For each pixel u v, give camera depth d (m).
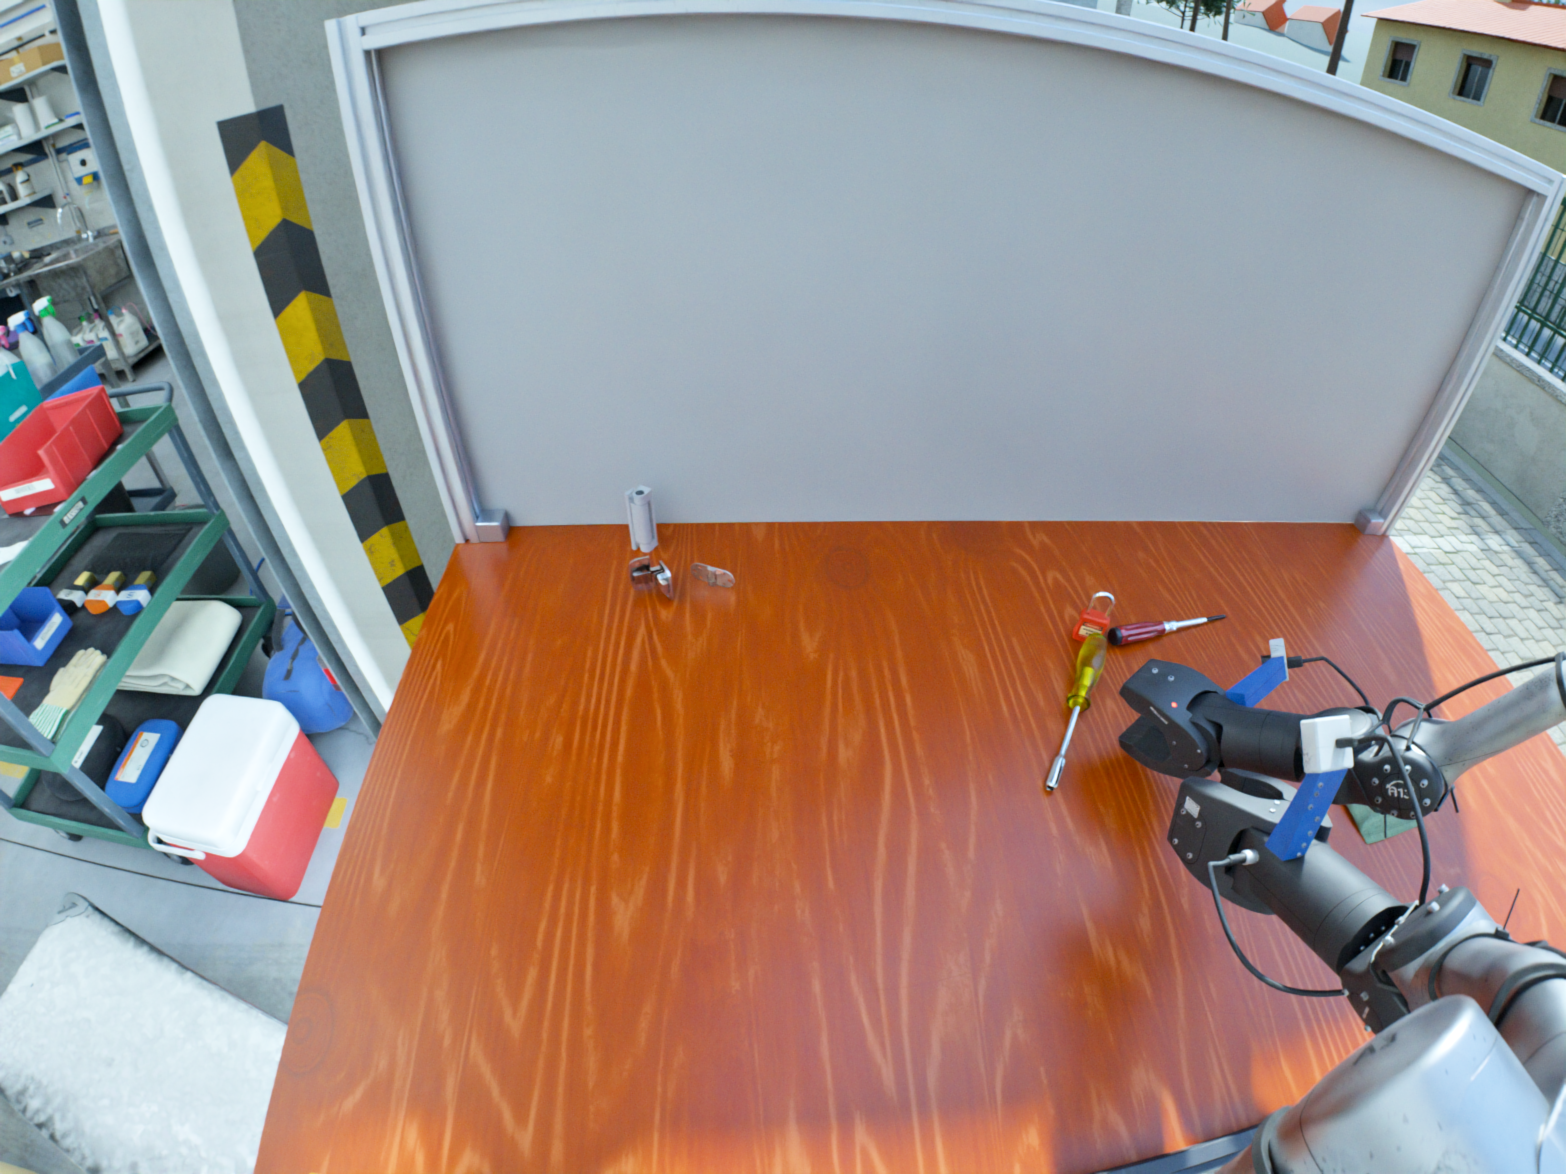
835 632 0.884
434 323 0.812
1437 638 0.857
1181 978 0.536
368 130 0.612
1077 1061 0.490
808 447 0.964
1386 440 0.961
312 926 1.296
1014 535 1.036
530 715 0.776
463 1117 0.450
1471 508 2.653
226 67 0.568
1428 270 0.751
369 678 1.286
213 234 0.697
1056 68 0.630
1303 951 0.536
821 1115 0.469
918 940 0.587
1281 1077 0.448
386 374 1.018
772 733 0.767
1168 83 0.629
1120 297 0.815
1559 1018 0.117
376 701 1.330
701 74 0.640
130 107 0.570
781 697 0.805
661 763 0.734
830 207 0.744
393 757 0.721
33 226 3.230
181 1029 0.814
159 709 1.479
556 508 1.019
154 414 1.294
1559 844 0.562
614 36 0.607
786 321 0.839
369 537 1.041
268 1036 0.840
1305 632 0.876
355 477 0.962
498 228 0.739
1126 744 0.697
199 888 1.316
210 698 1.362
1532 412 2.616
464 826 0.664
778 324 0.841
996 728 0.770
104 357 1.775
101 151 0.600
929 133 0.686
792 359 0.874
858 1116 0.468
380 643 1.217
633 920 0.600
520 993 0.539
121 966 0.868
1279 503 1.053
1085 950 0.568
